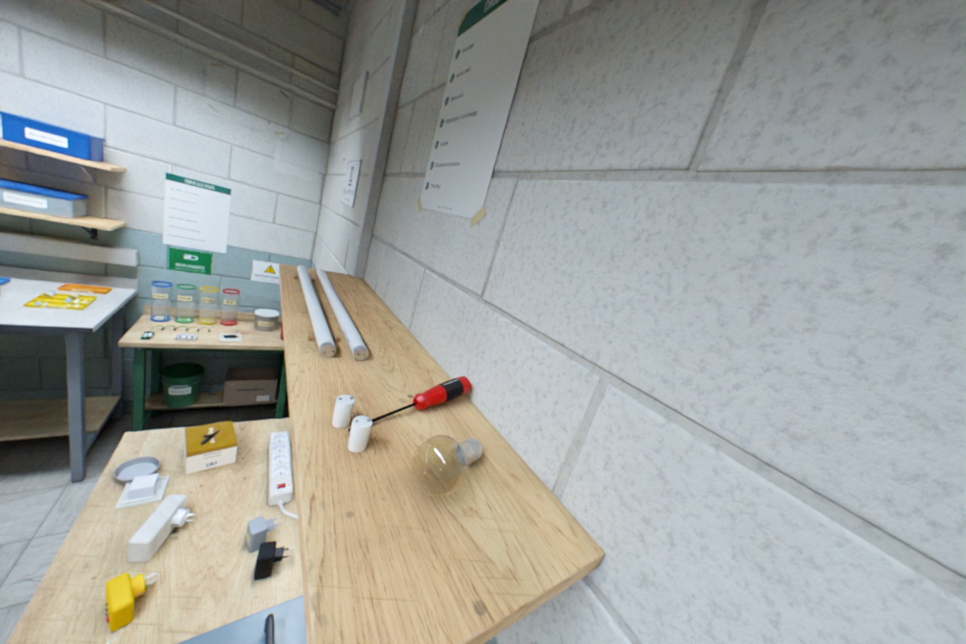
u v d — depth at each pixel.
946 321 0.173
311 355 0.517
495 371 0.484
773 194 0.237
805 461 0.211
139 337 1.713
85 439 1.600
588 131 0.383
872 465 0.188
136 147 1.705
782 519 0.217
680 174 0.295
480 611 0.233
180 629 0.607
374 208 1.078
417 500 0.309
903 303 0.185
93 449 1.803
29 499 1.490
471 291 0.561
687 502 0.263
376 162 1.031
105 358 1.942
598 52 0.382
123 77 1.600
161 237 1.881
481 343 0.521
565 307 0.385
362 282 1.079
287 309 0.672
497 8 0.572
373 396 0.455
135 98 1.644
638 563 0.290
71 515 1.476
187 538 0.752
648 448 0.292
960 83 0.176
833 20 0.219
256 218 2.088
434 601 0.230
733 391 0.245
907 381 0.181
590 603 0.324
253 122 1.916
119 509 0.770
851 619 0.189
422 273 0.740
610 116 0.359
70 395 1.487
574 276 0.378
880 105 0.199
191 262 1.991
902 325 0.184
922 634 0.170
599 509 0.325
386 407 0.439
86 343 1.872
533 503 0.347
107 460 1.766
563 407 0.375
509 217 0.490
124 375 2.016
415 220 0.796
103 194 1.704
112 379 1.945
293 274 0.937
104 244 1.769
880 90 0.199
